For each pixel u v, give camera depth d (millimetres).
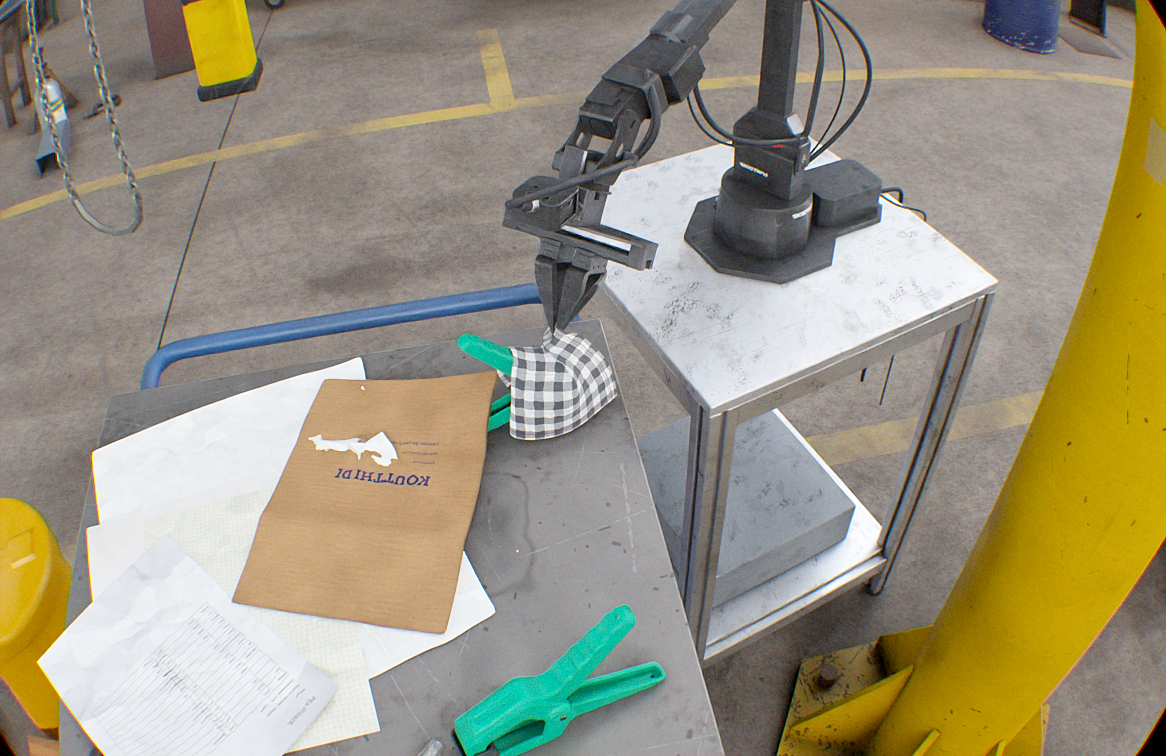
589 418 897
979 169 2744
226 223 2697
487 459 878
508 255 2471
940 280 1105
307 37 3854
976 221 2519
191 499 850
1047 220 2523
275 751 647
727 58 3392
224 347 1067
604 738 659
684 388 1015
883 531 1507
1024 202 2597
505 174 2792
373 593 761
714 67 3329
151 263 2568
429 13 3936
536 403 848
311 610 747
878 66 3340
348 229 2616
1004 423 1920
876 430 1932
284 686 695
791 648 1557
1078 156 2835
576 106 3117
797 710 1438
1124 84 3412
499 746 654
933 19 3780
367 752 654
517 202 689
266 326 1075
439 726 671
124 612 746
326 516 818
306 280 2442
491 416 882
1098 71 3484
